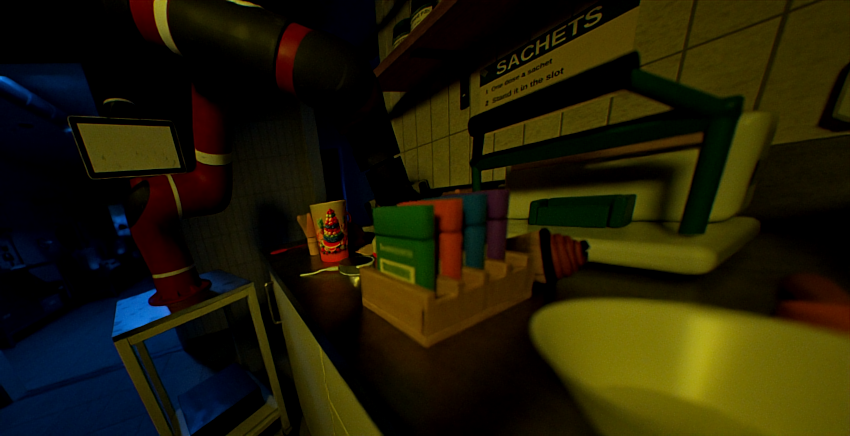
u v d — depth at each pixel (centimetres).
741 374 9.4
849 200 22.9
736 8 26.6
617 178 27.6
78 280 352.8
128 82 136.0
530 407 11.9
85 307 346.6
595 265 25.8
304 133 176.3
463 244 20.7
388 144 39.8
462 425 11.7
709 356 10.2
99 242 526.7
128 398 136.0
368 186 523.4
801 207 25.2
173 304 66.3
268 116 167.4
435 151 74.2
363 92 29.0
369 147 40.4
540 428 10.8
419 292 17.3
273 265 53.2
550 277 21.7
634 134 20.5
